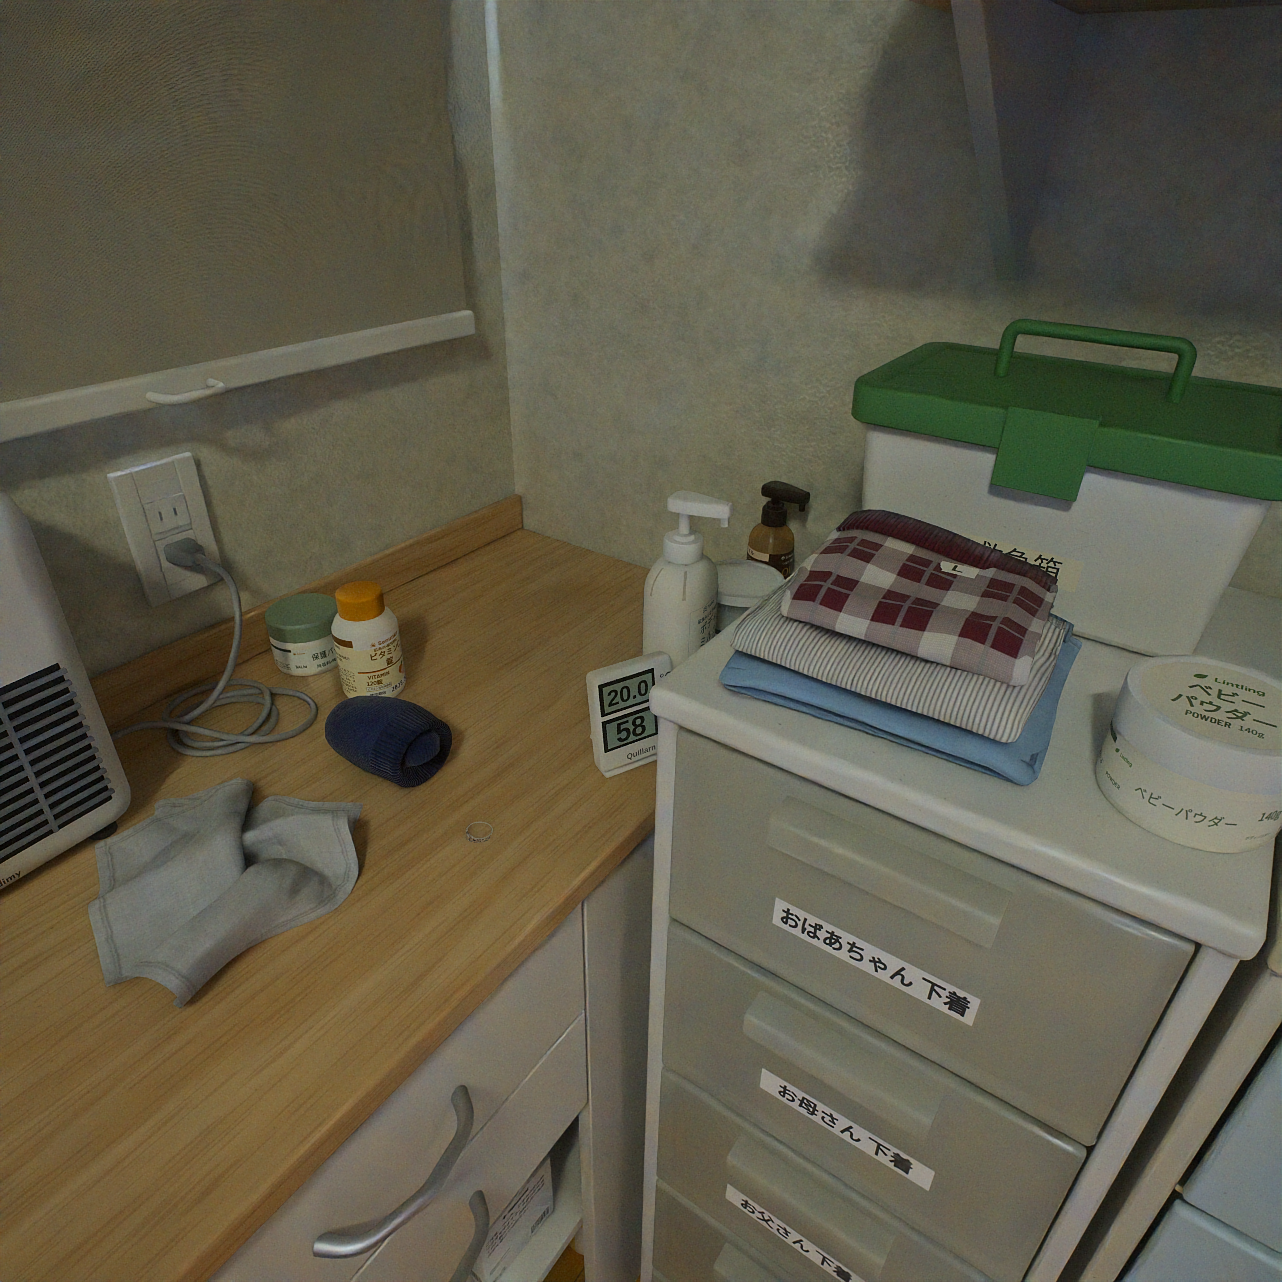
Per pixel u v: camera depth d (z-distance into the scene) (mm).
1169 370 641
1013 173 569
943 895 603
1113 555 551
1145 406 554
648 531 998
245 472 783
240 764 698
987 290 689
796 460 850
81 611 702
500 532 1077
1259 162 564
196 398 661
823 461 834
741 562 832
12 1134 443
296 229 725
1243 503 495
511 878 597
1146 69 577
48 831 576
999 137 523
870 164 699
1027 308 678
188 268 664
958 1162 610
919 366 638
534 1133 686
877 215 712
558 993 642
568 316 935
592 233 874
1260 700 423
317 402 822
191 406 724
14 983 519
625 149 815
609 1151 848
